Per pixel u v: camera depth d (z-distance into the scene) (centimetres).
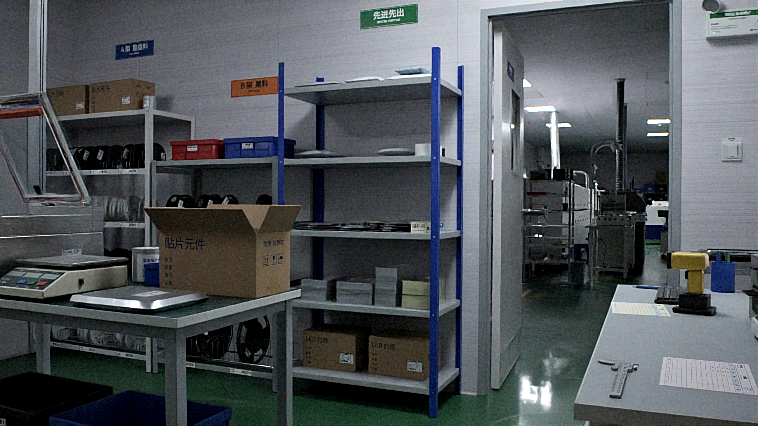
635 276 902.7
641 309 174.5
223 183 406.5
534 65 965.5
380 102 361.1
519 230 416.8
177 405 161.3
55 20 439.8
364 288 324.2
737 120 288.3
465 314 343.0
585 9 317.8
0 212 404.1
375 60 361.9
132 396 227.6
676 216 299.4
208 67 409.9
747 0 285.4
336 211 373.7
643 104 1326.6
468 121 340.5
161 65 426.0
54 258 202.4
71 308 173.2
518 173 407.0
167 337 161.8
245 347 363.3
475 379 341.4
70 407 214.3
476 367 341.0
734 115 288.8
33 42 254.7
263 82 392.6
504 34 351.6
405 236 308.0
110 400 220.4
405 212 356.1
